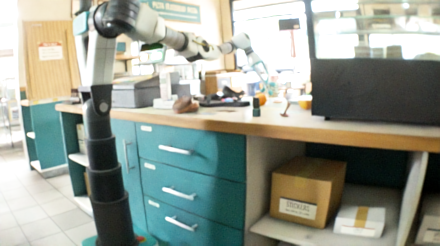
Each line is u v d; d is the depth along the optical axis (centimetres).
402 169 97.2
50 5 327.8
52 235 175.0
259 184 101.3
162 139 120.5
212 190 104.1
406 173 89.6
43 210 215.2
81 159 202.3
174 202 121.1
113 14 77.6
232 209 98.2
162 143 120.9
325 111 78.3
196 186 109.9
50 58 296.8
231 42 136.2
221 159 99.0
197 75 541.4
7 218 192.0
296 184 93.6
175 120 111.5
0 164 346.0
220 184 100.9
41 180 289.4
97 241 107.2
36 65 283.9
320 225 86.6
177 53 106.1
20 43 304.0
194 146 107.6
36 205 223.7
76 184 220.4
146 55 175.9
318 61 77.7
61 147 308.9
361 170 114.6
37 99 282.1
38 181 285.8
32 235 171.3
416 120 55.8
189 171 111.6
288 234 88.2
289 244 99.5
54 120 301.6
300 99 102.4
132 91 142.1
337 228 80.8
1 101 430.2
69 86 311.6
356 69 68.9
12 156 390.5
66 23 313.7
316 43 79.1
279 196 99.6
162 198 126.9
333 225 86.8
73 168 218.5
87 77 96.5
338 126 71.0
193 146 108.0
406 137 51.6
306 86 434.8
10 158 378.7
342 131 65.7
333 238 78.6
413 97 56.0
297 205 93.7
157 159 125.0
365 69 66.7
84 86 96.5
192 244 116.9
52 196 246.4
